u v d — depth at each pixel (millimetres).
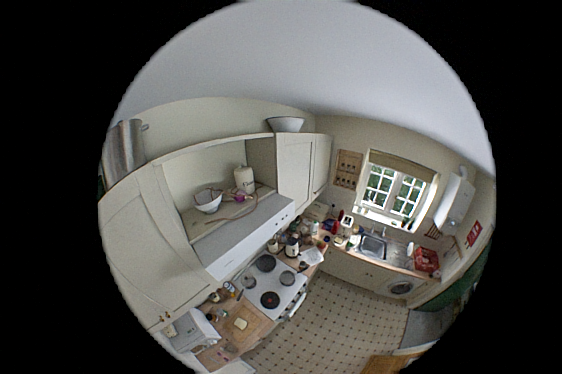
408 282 889
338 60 197
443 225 644
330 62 218
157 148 270
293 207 688
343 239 1440
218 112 491
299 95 623
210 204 446
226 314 573
